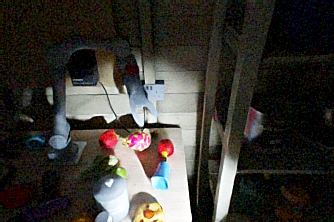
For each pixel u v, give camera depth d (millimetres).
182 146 1066
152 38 935
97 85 1034
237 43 710
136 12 924
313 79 1042
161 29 960
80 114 1207
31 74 1005
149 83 1049
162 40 986
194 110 1191
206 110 1072
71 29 899
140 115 1209
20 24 892
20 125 1218
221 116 991
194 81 1096
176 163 975
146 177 915
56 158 989
